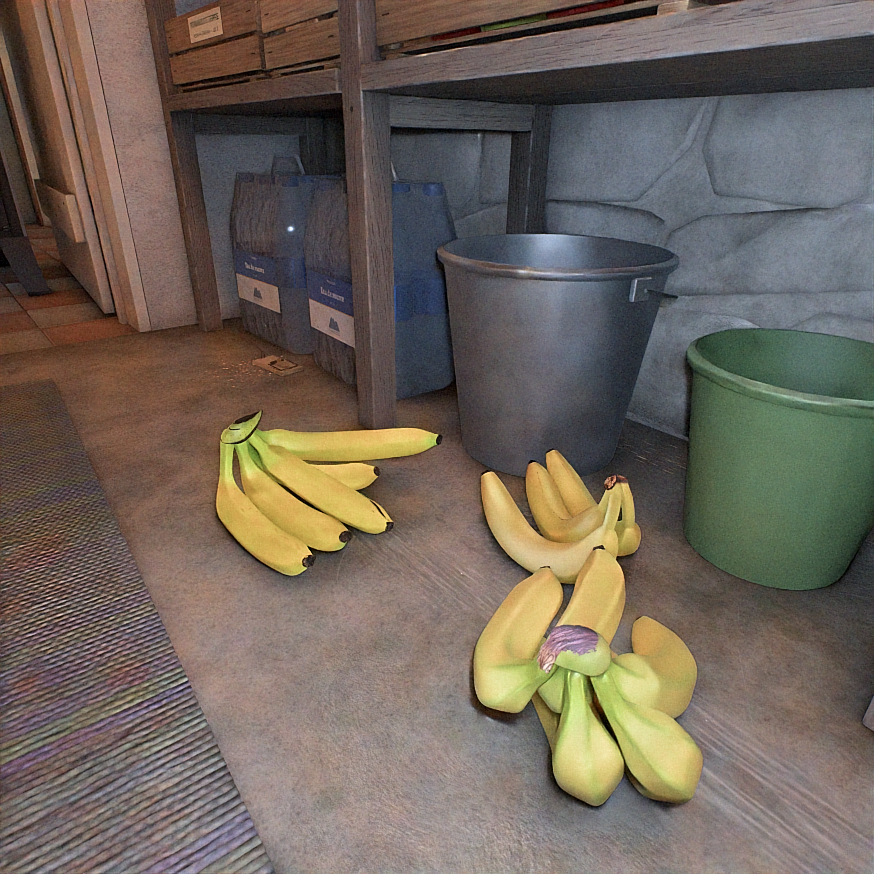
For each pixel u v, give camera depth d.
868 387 0.587
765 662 0.479
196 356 1.161
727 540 0.564
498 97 0.739
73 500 0.676
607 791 0.320
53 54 1.179
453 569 0.581
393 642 0.495
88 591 0.538
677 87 0.597
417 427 0.875
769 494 0.515
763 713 0.435
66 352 1.176
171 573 0.572
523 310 0.631
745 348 0.630
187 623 0.512
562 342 0.640
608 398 0.694
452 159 1.055
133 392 0.989
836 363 0.608
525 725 0.424
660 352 0.840
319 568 0.580
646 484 0.732
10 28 1.541
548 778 0.389
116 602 0.525
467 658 0.480
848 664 0.478
